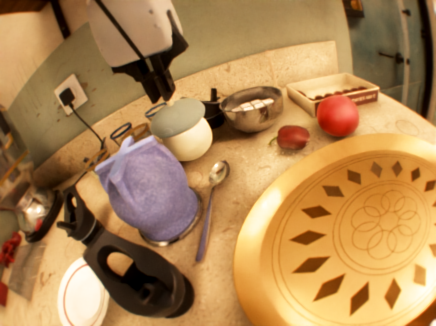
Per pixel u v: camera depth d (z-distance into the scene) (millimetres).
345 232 127
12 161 217
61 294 140
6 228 317
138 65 209
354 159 179
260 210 167
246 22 318
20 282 165
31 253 230
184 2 274
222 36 335
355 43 415
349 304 83
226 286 135
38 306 135
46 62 269
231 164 255
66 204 208
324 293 99
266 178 214
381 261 93
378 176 148
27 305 133
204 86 392
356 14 318
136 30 142
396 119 198
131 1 113
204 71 370
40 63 262
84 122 376
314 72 390
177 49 178
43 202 300
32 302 141
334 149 188
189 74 382
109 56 170
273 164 227
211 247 170
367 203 135
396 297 64
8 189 204
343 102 185
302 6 289
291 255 133
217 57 365
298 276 118
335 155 188
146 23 137
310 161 189
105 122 402
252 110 245
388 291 72
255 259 140
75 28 246
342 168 177
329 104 198
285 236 149
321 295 99
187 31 319
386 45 400
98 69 329
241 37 340
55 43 249
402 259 82
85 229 196
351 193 151
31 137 376
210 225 184
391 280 77
